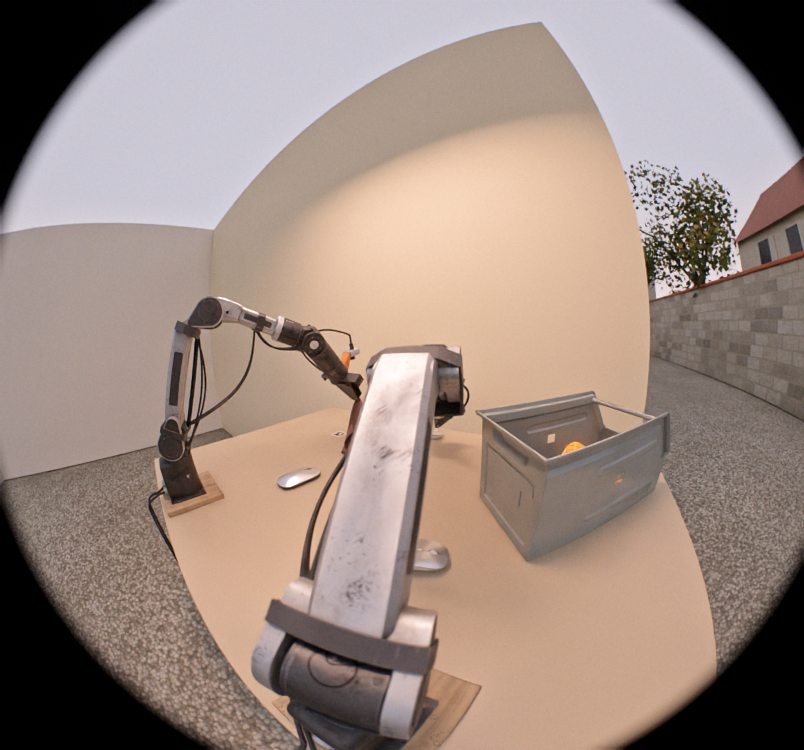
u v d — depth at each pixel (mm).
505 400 814
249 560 261
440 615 204
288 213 1391
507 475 348
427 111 811
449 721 61
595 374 650
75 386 1023
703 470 1017
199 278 2402
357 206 1067
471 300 841
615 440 265
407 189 918
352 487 143
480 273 812
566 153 582
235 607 170
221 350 2335
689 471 1097
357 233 1081
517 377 786
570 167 588
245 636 132
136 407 1728
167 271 2015
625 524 278
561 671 93
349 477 148
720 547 393
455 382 237
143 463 1480
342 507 134
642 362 564
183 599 478
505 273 768
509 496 338
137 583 391
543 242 688
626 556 215
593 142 520
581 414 485
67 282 845
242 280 1848
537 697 71
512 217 726
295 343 549
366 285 1080
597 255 604
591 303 636
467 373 878
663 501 286
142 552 594
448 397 264
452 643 162
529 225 702
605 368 631
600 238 589
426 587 250
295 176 1340
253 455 622
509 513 337
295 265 1367
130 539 621
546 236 679
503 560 283
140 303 1760
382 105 925
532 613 183
